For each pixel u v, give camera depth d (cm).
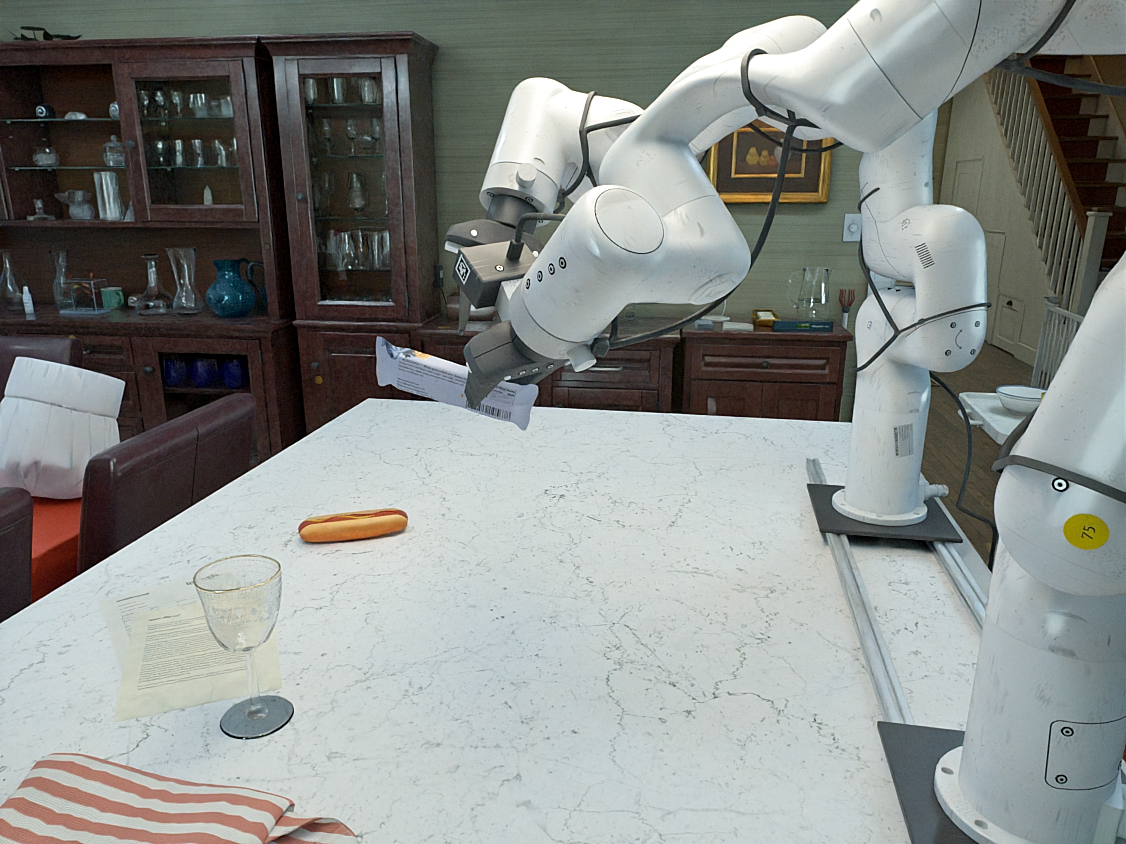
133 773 66.5
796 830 62.5
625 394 330.9
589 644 87.7
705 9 329.6
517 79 347.7
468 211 366.5
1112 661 52.0
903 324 102.1
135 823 62.0
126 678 81.7
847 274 350.0
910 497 112.5
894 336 102.5
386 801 65.5
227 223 349.0
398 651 86.5
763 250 352.4
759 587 100.0
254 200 343.0
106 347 361.7
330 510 123.9
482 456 148.3
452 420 171.0
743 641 88.2
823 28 89.7
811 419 328.4
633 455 148.7
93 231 392.7
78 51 336.3
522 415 78.9
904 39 48.6
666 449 152.1
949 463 420.3
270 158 344.0
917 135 96.9
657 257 56.1
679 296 60.9
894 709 73.5
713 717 75.7
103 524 125.9
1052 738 54.3
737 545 111.6
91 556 128.0
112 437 164.8
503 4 340.2
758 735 73.2
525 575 103.2
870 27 49.6
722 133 89.5
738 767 69.2
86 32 369.4
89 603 96.6
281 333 357.4
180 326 349.8
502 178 79.4
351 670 83.1
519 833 62.2
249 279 371.2
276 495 129.9
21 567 112.1
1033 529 45.7
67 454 156.8
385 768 69.2
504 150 80.5
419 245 343.1
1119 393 41.9
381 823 63.2
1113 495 42.3
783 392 326.5
